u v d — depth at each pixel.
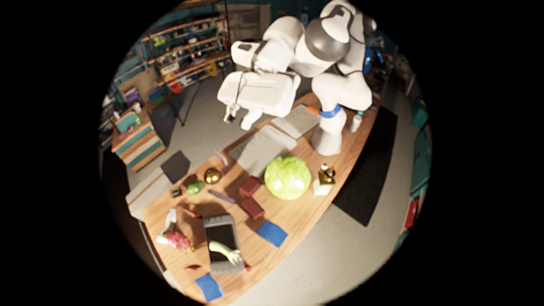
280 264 1.079
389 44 2.916
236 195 0.602
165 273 0.920
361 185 1.551
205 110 2.699
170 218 0.491
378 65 2.020
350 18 0.236
